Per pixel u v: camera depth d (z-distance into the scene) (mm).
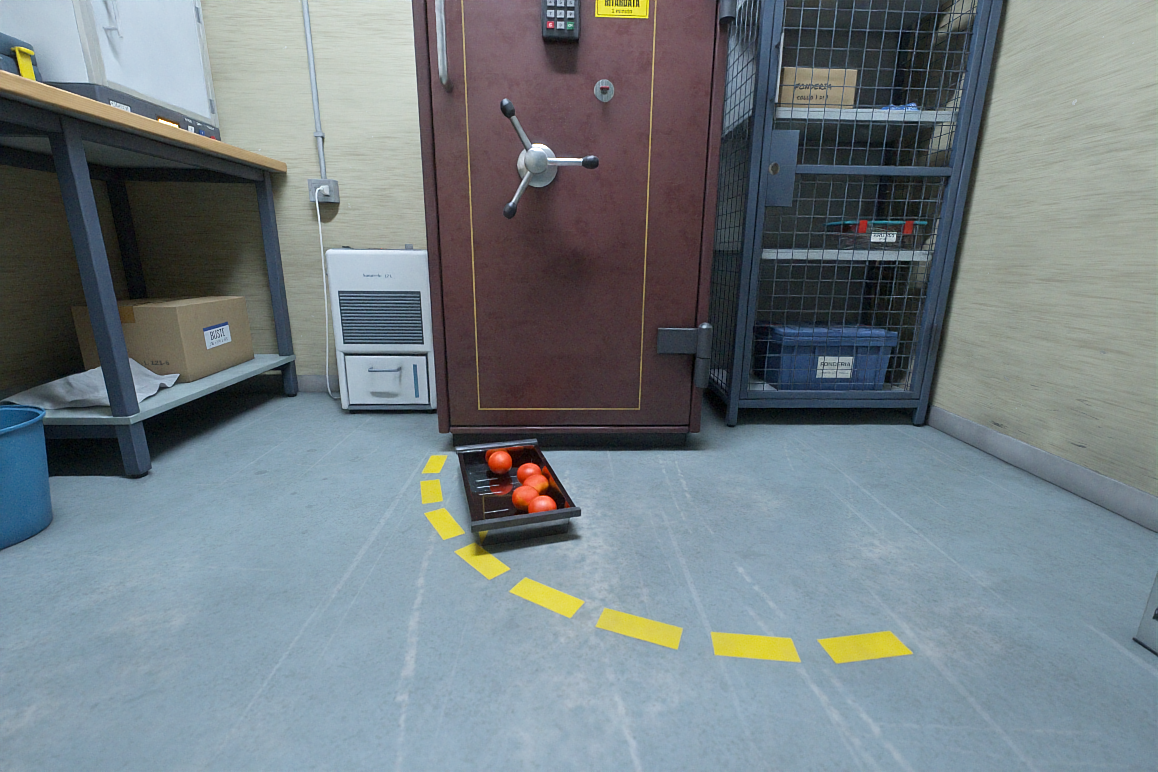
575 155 1311
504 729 634
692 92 1285
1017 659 754
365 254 1706
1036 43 1402
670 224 1363
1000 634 803
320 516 1136
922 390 1749
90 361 1555
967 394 1639
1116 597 894
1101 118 1232
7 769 578
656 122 1299
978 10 1479
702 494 1261
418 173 1945
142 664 726
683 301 1416
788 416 1882
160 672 713
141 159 1672
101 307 1201
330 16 1806
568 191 1332
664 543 1046
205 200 1939
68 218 1150
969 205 1632
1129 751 615
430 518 1132
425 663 734
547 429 1494
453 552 1006
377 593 883
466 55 1245
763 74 1485
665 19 1243
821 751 610
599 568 960
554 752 605
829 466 1438
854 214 2018
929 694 691
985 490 1301
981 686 705
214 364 1717
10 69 1173
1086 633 808
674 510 1181
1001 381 1512
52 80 1276
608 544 1040
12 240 1547
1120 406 1190
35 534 1050
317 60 1838
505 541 1040
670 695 685
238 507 1172
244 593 879
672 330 1421
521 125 1289
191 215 1951
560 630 801
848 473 1393
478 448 1371
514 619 824
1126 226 1178
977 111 1533
